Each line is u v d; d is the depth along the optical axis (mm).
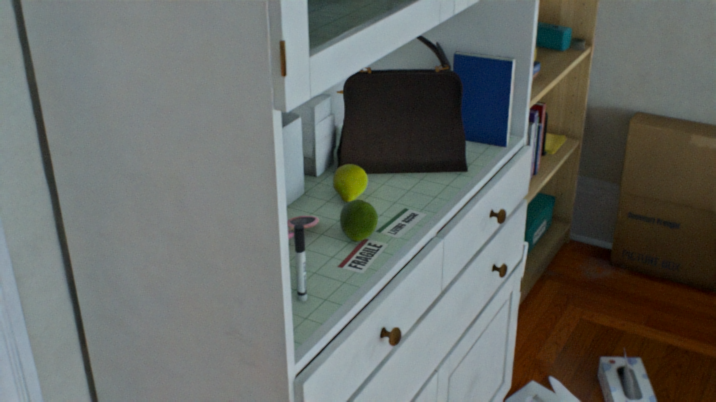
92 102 1233
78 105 1251
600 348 2678
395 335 1461
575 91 2981
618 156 3072
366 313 1428
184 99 1138
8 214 1327
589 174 3158
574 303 2896
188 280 1289
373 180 1819
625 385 2457
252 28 1032
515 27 1909
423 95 1800
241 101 1089
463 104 1959
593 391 2500
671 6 2770
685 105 2878
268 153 1102
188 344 1355
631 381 2363
